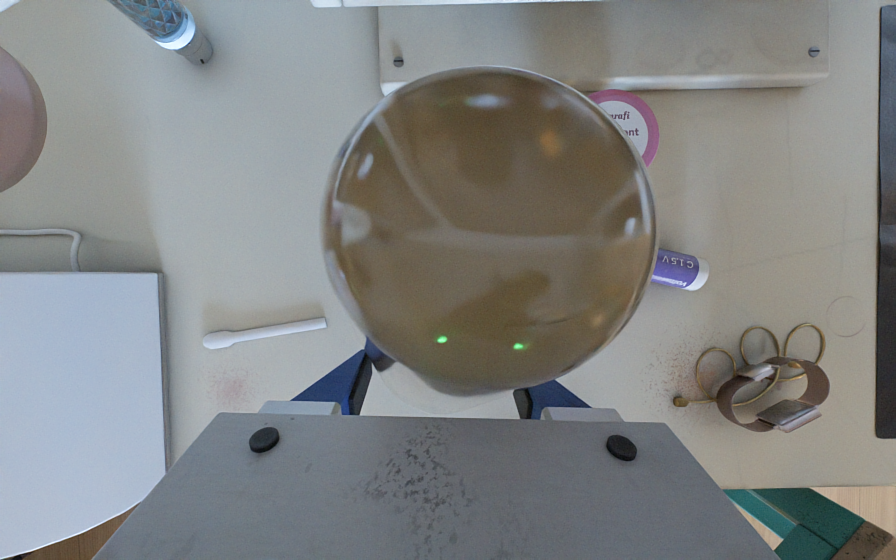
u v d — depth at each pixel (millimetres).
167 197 262
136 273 241
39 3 259
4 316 192
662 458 73
